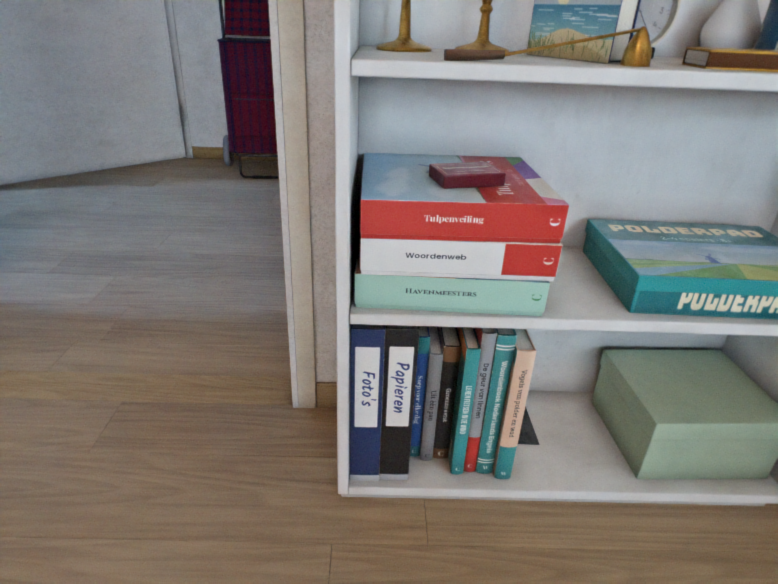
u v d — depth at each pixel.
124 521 0.904
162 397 1.192
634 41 0.614
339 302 0.721
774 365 0.944
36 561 0.834
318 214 0.973
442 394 0.884
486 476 0.920
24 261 1.786
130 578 0.815
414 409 0.903
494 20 0.802
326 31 0.830
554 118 0.870
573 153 0.897
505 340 0.793
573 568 0.855
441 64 0.583
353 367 0.790
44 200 2.335
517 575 0.841
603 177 0.917
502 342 0.796
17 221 2.104
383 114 0.866
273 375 1.278
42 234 1.996
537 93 0.851
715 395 0.932
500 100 0.856
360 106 0.860
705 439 0.886
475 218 0.680
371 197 0.673
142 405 1.166
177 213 2.247
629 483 0.917
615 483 0.916
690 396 0.927
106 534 0.881
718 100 0.857
